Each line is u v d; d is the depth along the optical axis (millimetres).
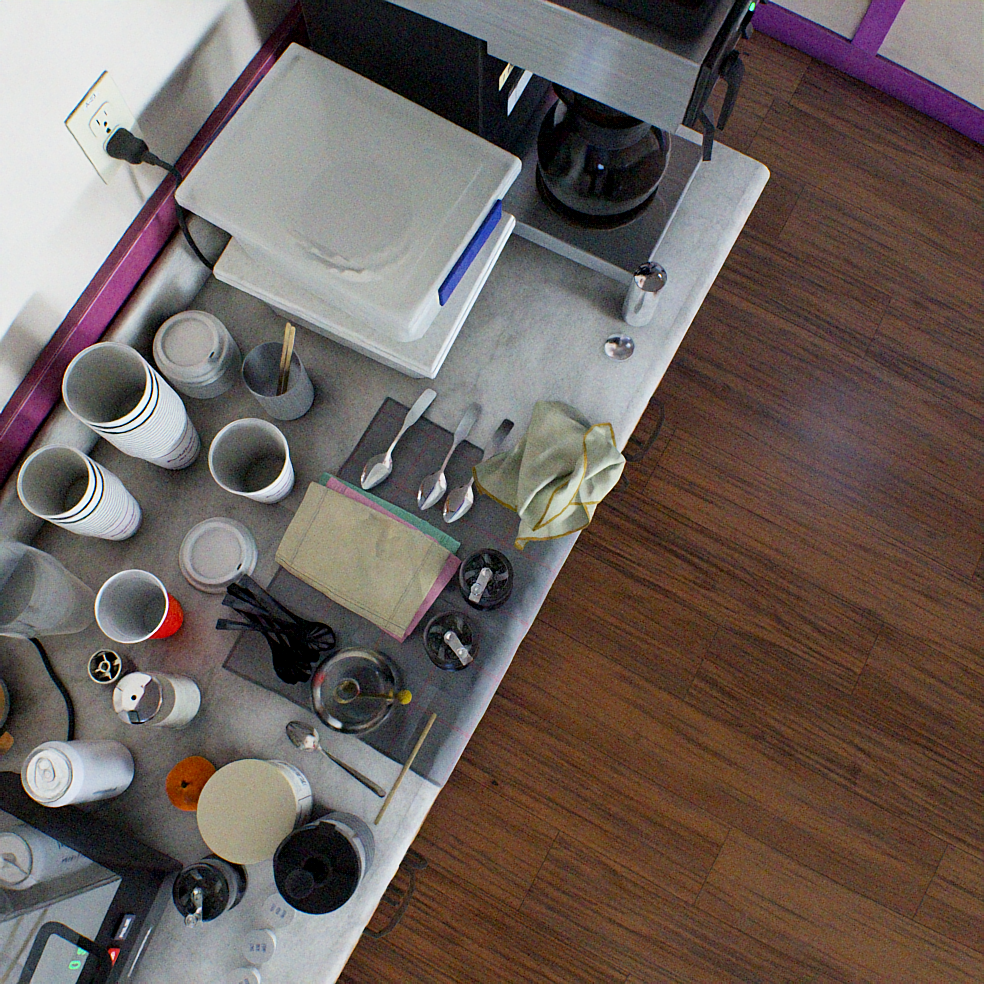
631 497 2079
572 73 879
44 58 803
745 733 1958
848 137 2299
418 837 1909
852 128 2306
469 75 964
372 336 1059
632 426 1177
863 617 2016
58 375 1051
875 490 2083
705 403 2132
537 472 1123
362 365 1185
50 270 974
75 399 955
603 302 1206
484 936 1863
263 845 932
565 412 1154
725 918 1870
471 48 922
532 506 1128
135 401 1045
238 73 1110
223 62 1070
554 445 1132
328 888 899
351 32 989
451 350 1190
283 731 1078
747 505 2075
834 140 2297
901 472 2093
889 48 2210
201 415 1169
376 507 1119
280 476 1037
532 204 1189
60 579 1119
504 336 1194
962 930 1855
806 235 2233
